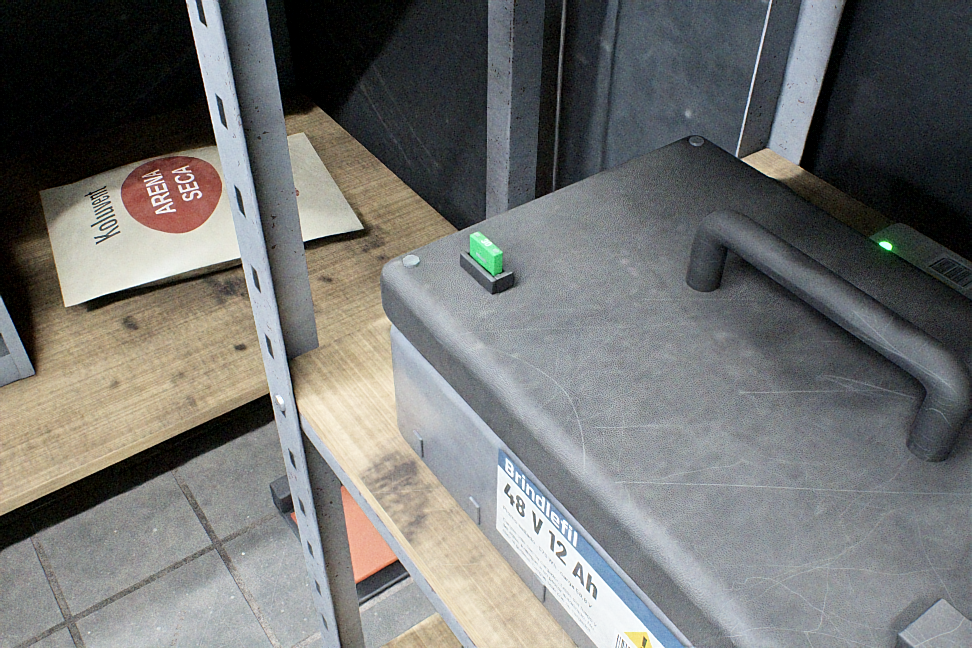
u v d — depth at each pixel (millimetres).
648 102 885
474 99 1142
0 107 1304
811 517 338
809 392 383
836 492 346
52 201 1163
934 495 346
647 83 876
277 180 493
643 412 374
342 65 1418
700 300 424
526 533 422
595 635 403
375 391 551
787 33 688
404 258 441
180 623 1009
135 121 1385
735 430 368
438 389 443
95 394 983
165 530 1095
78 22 1301
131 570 1056
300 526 668
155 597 1031
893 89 668
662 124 881
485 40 1072
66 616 1015
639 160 509
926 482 350
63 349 1032
